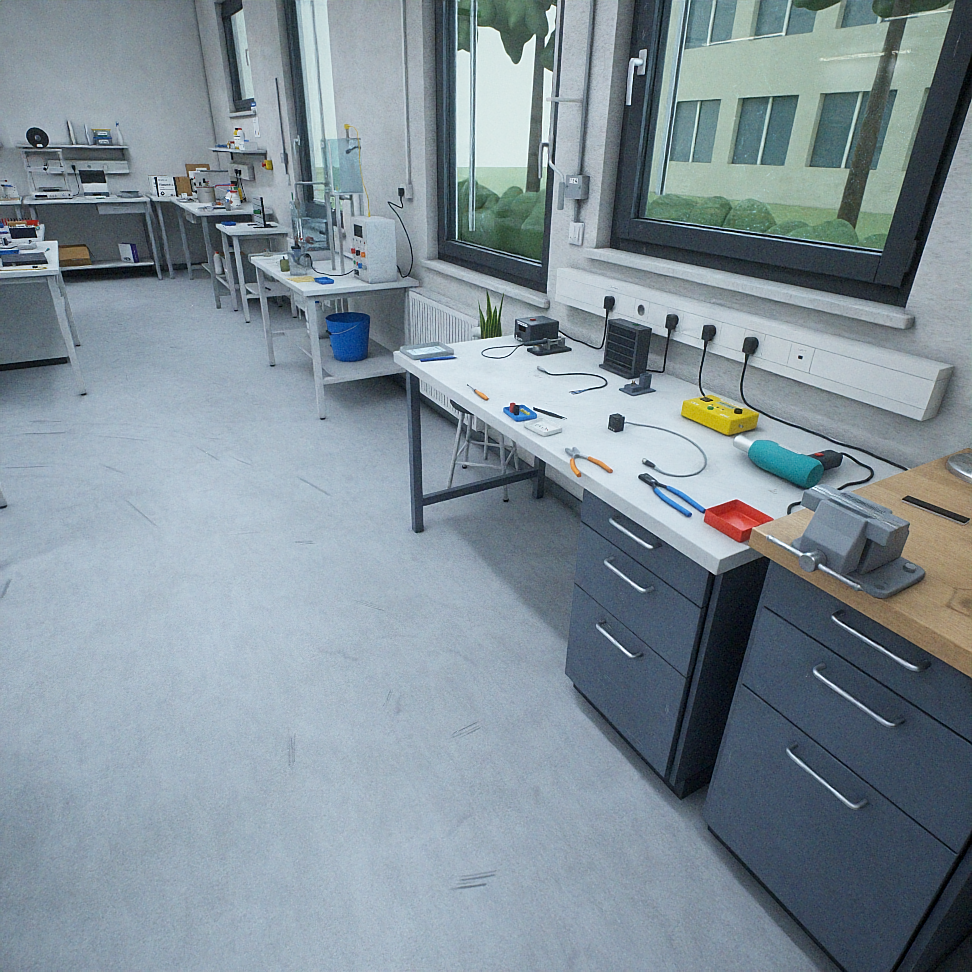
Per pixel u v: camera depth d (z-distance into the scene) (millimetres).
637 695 1654
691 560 1378
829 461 1570
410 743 1838
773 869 1369
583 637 1816
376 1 3616
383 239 3689
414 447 2641
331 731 1871
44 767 1748
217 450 3544
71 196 7070
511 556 2680
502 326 3226
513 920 1423
